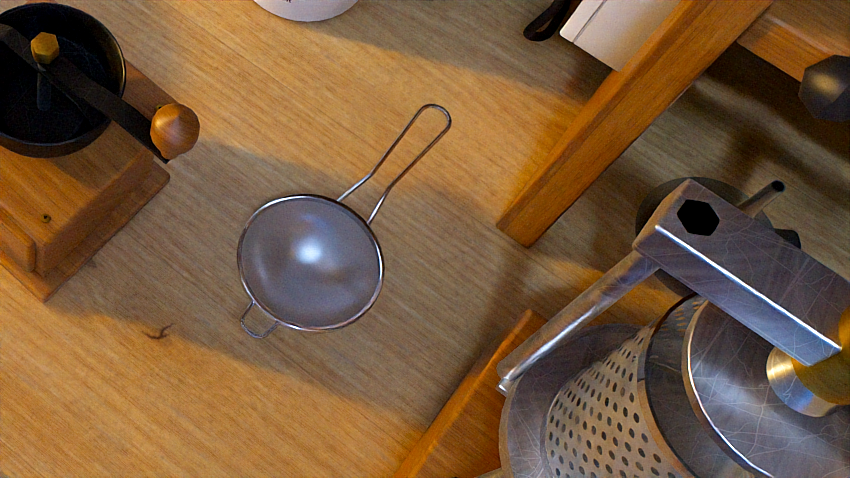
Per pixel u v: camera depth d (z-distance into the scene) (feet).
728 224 1.509
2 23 2.355
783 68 1.865
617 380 1.780
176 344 2.574
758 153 2.745
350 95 2.812
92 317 2.599
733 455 1.567
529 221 2.568
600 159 2.277
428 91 2.815
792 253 1.493
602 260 2.643
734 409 1.578
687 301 1.786
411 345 2.569
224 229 2.679
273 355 2.563
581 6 2.367
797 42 1.814
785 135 2.762
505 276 2.630
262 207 2.562
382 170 2.734
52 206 2.338
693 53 1.945
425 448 2.275
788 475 1.546
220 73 2.838
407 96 2.810
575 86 2.818
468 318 2.592
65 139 2.381
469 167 2.736
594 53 2.434
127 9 2.911
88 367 2.555
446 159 2.744
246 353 2.565
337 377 2.542
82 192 2.350
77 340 2.579
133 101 2.429
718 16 1.861
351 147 2.758
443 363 2.553
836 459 1.551
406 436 2.491
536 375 2.078
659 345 1.999
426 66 2.842
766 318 1.491
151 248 2.662
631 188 2.712
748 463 1.555
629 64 2.266
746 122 2.776
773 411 1.573
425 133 2.771
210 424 2.504
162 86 2.826
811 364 1.496
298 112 2.795
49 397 2.530
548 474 2.000
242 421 2.506
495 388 2.106
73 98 2.234
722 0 1.835
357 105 2.802
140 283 2.630
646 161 2.739
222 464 2.471
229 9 2.909
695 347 1.615
